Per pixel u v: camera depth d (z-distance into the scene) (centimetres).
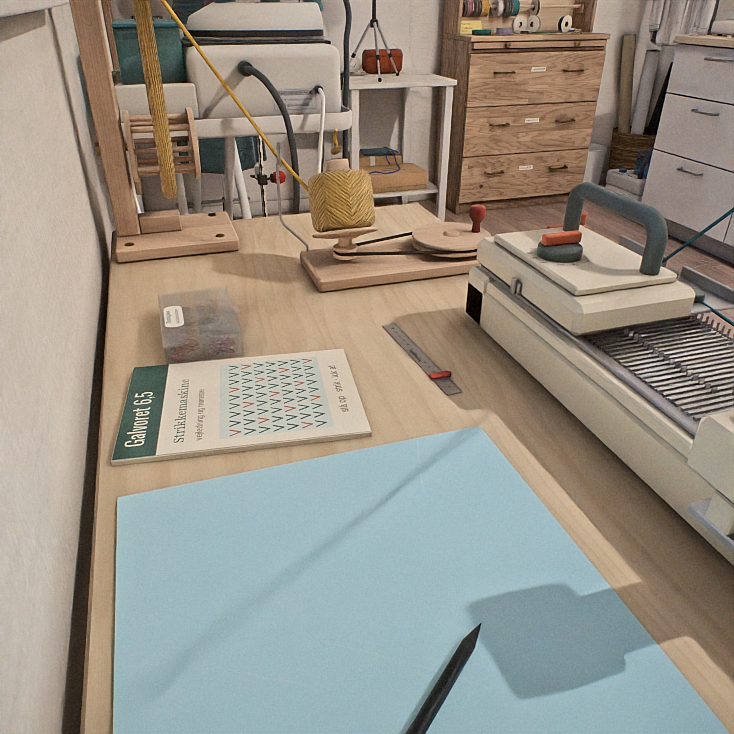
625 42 364.1
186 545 42.5
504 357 65.0
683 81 292.1
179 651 35.7
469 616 37.7
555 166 355.7
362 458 50.5
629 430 48.0
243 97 103.6
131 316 73.0
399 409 56.8
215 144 283.0
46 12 74.2
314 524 44.2
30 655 30.3
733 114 269.9
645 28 369.6
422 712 31.8
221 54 99.8
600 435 51.6
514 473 49.0
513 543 42.7
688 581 40.2
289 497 46.6
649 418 45.7
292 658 35.3
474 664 35.0
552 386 57.3
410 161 365.1
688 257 296.7
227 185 173.1
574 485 48.1
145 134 99.6
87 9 76.4
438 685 33.0
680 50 290.9
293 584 39.7
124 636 36.5
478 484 47.9
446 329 70.4
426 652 35.6
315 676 34.4
